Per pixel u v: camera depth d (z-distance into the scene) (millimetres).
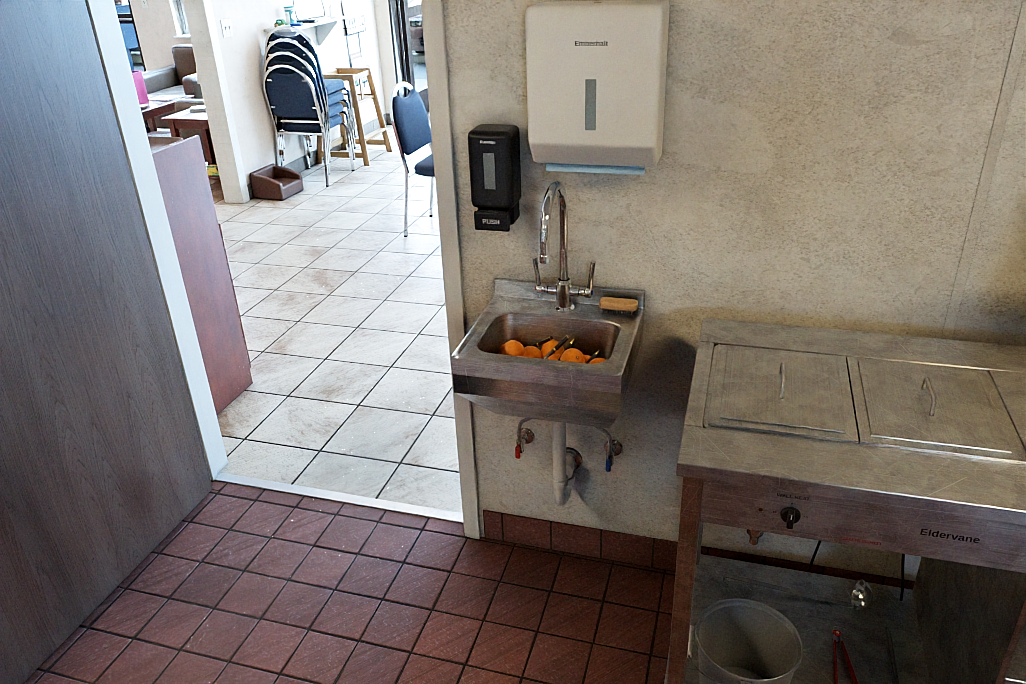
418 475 2883
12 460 2029
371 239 5114
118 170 2274
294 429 3185
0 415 1982
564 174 1941
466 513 2535
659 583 2366
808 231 1833
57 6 2023
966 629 1621
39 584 2151
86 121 2147
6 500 2024
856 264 1836
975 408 1503
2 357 1971
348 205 5769
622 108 1699
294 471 2936
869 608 2036
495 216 1934
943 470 1354
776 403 1548
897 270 1815
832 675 1862
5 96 1908
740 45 1697
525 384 1822
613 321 1971
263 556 2541
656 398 2153
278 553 2551
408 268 4650
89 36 2129
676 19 1710
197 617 2324
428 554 2517
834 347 1750
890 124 1683
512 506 2481
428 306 4170
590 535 2432
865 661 1893
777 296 1925
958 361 1674
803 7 1631
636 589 2349
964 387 1570
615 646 2169
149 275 2436
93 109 2166
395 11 7655
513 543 2544
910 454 1397
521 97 1885
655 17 1599
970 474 1341
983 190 1687
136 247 2371
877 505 1334
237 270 4733
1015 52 1559
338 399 3376
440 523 2646
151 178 2465
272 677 2124
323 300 4293
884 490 1314
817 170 1767
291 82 5897
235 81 5695
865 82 1660
